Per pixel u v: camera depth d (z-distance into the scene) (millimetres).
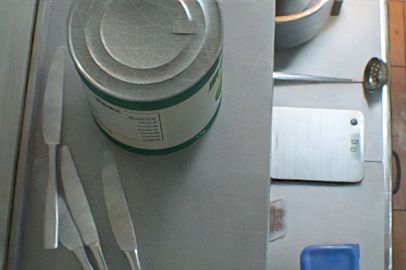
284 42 2012
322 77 2036
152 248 960
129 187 982
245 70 1026
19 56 953
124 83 837
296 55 2067
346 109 2023
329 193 1959
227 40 1039
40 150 996
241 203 975
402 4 3056
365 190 1960
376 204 1950
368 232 1929
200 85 852
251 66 1028
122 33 854
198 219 970
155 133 918
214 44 850
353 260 1831
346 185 1964
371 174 1972
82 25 858
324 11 1964
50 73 1012
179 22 855
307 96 2033
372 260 1909
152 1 865
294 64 2059
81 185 975
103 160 987
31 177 986
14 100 941
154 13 861
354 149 1972
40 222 969
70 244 954
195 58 845
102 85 837
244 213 972
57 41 1040
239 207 974
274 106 2026
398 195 2832
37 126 1006
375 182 1966
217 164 990
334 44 2075
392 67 2977
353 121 1991
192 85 833
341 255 1839
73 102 1015
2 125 894
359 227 1933
